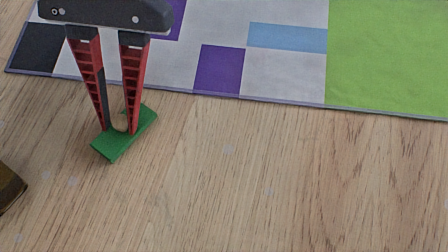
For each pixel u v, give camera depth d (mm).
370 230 436
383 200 449
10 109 502
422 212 443
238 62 524
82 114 498
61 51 534
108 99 506
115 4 380
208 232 437
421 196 450
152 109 500
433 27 543
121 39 404
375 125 487
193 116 495
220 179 461
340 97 500
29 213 447
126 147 475
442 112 490
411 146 475
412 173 462
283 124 489
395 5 560
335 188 455
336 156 471
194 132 486
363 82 509
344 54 527
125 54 417
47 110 501
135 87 434
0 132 489
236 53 529
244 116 494
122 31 402
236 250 429
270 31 543
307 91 504
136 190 457
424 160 468
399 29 542
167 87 509
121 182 461
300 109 498
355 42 534
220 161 470
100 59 437
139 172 466
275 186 457
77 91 512
